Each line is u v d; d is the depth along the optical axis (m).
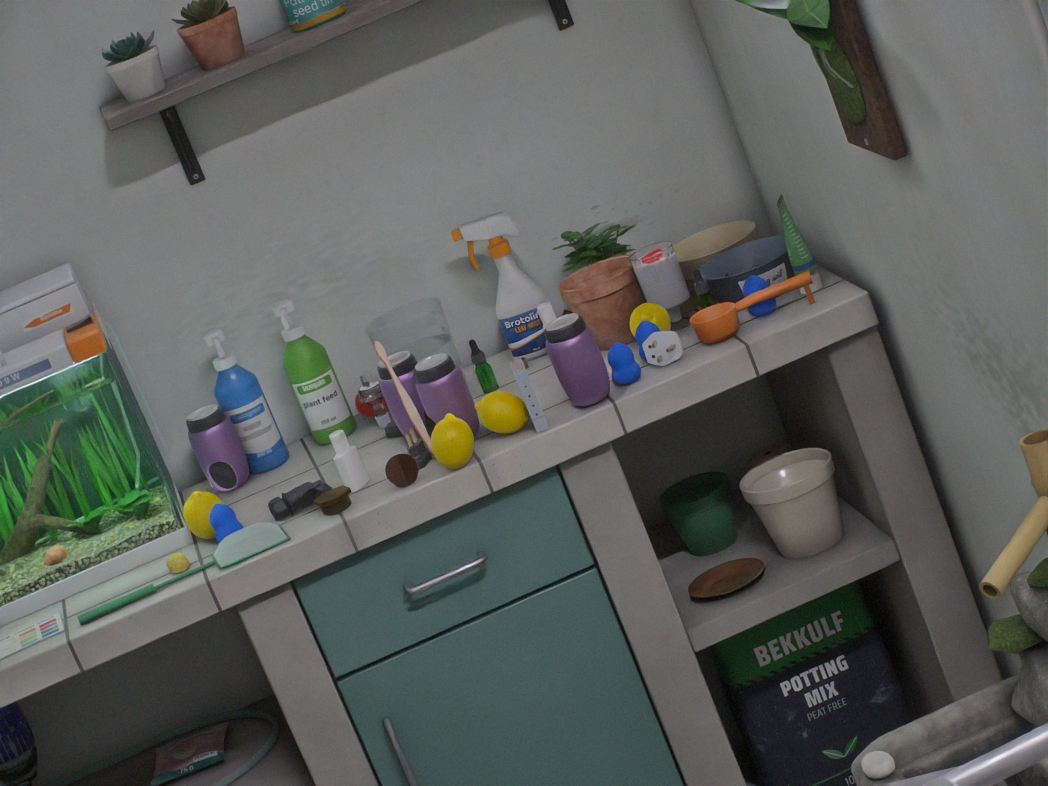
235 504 3.836
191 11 3.770
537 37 3.989
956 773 1.614
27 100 3.861
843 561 3.758
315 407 3.926
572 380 3.607
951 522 3.809
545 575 3.674
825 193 3.712
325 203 3.980
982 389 3.362
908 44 3.054
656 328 3.703
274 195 3.962
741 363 3.635
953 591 3.795
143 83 3.757
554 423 3.623
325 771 3.667
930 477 3.750
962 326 3.329
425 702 3.680
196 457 4.026
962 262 3.212
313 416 3.934
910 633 3.926
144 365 3.980
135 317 3.961
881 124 3.214
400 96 3.967
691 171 4.081
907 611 3.881
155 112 3.733
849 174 3.545
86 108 3.880
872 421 3.713
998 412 3.336
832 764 3.995
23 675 3.532
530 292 3.933
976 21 2.793
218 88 3.911
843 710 3.979
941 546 3.776
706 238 4.052
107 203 3.916
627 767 3.761
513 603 3.678
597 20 4.001
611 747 3.750
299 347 3.912
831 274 3.791
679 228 4.097
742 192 4.105
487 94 3.992
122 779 4.018
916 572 3.777
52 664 3.537
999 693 3.203
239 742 3.979
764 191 4.068
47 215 3.903
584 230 4.068
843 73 3.244
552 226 4.057
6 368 3.633
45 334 3.772
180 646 4.086
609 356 3.654
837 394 3.725
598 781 3.757
